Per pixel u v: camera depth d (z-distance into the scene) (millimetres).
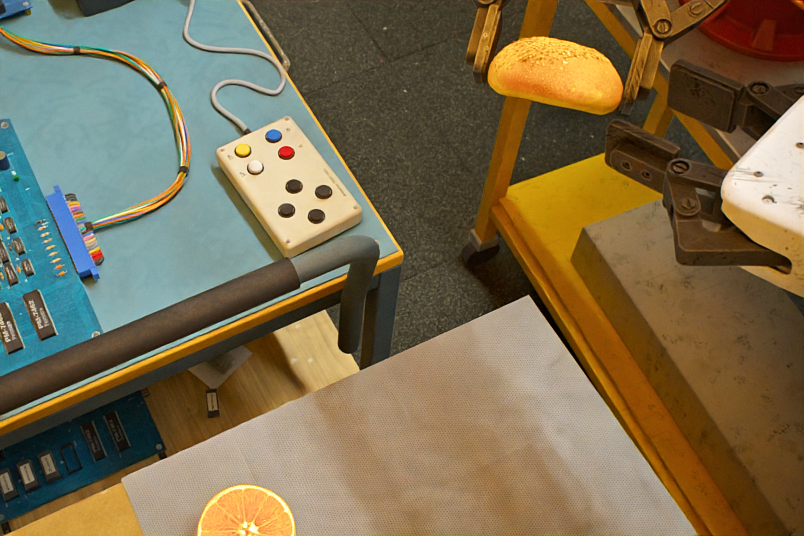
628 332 1577
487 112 2143
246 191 959
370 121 2139
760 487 1375
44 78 1074
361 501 783
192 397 1272
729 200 481
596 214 1736
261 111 1042
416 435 810
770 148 490
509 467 794
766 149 490
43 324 899
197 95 1056
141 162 1012
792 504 1362
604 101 563
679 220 501
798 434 1413
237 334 933
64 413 903
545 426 811
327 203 948
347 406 824
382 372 839
